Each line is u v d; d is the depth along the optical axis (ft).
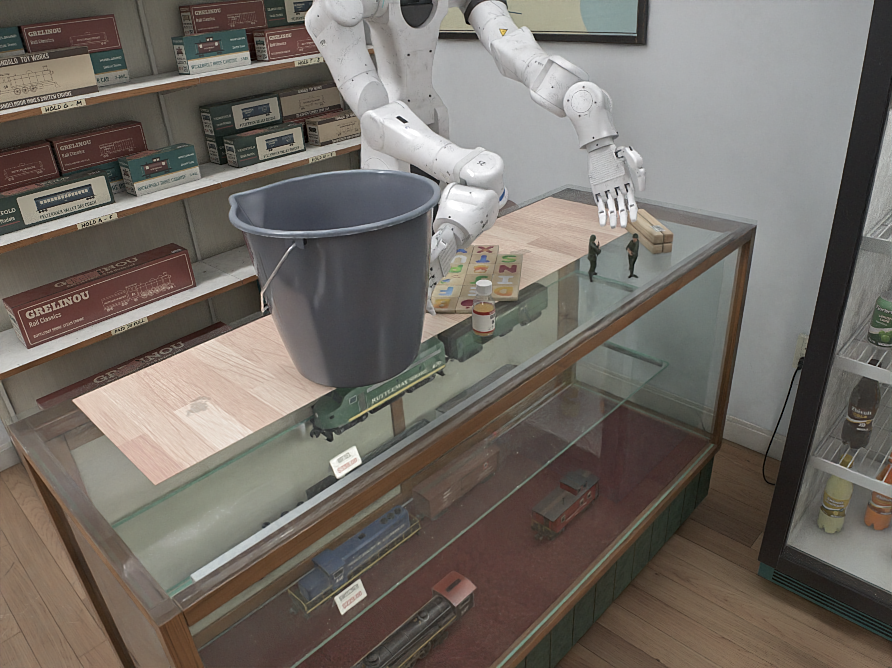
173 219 8.761
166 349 8.654
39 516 7.330
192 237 8.990
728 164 6.592
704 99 6.506
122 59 7.402
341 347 3.217
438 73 8.795
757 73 6.064
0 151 6.902
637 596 5.949
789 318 6.753
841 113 5.702
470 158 4.288
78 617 6.081
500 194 4.355
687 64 6.487
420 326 3.464
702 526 6.629
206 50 7.646
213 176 8.153
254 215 3.479
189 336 8.937
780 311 6.793
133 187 7.551
